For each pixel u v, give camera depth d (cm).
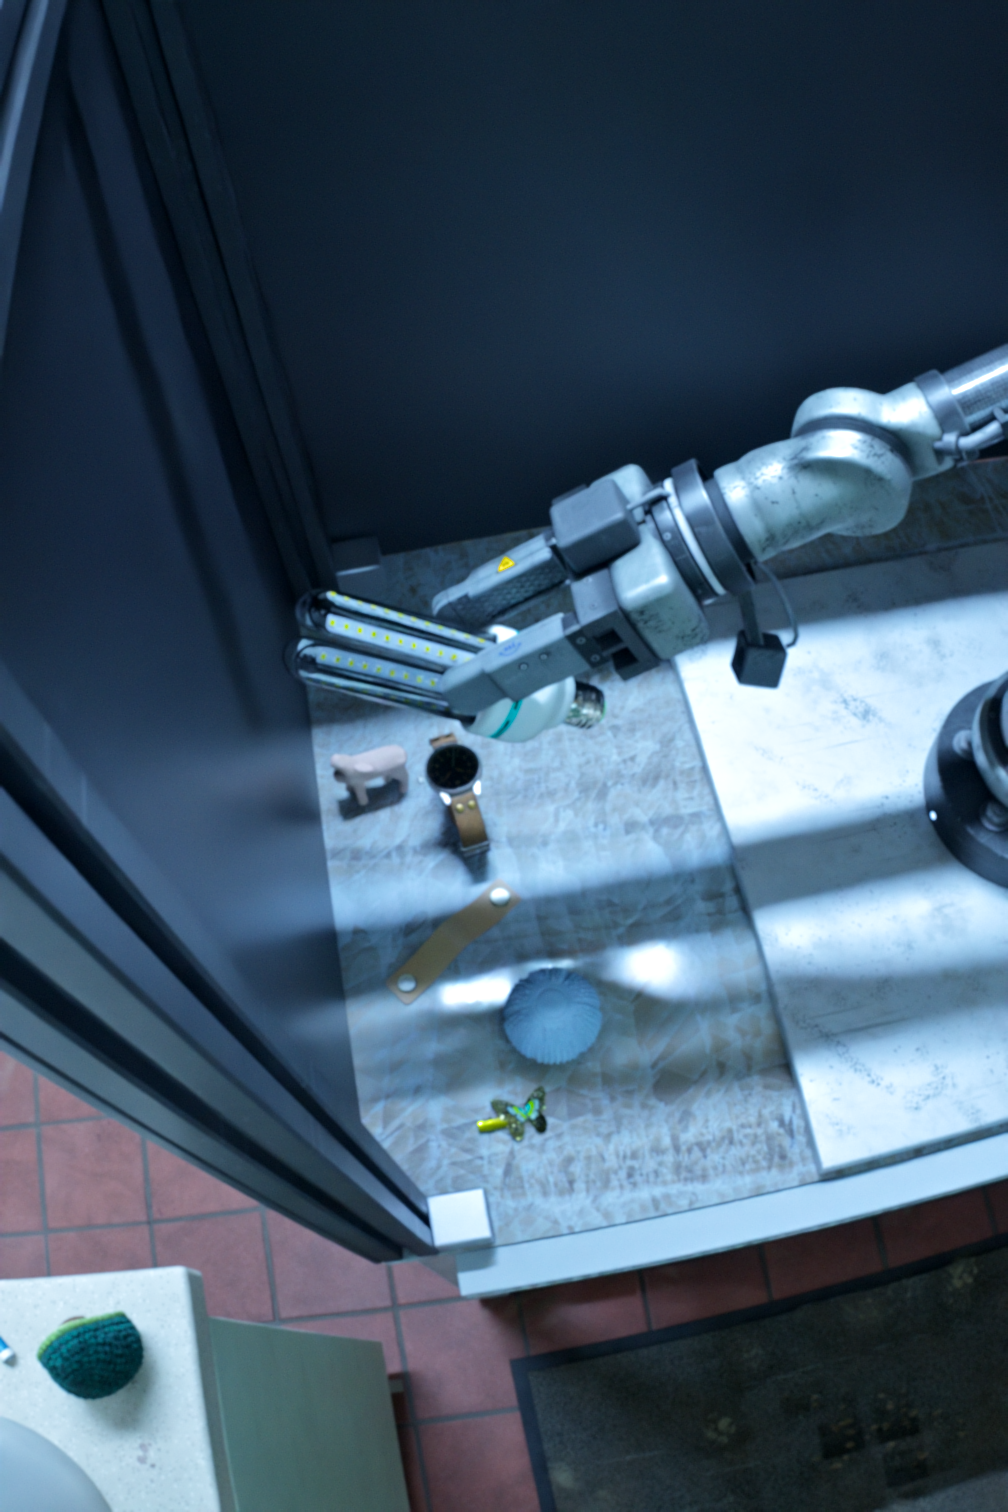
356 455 98.0
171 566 57.0
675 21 66.8
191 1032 29.6
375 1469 112.1
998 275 88.7
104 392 48.6
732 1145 82.8
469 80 69.2
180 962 31.4
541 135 73.6
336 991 86.9
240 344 81.7
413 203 77.1
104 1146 162.4
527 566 63.2
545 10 65.2
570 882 93.6
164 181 67.9
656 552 56.9
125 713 44.3
